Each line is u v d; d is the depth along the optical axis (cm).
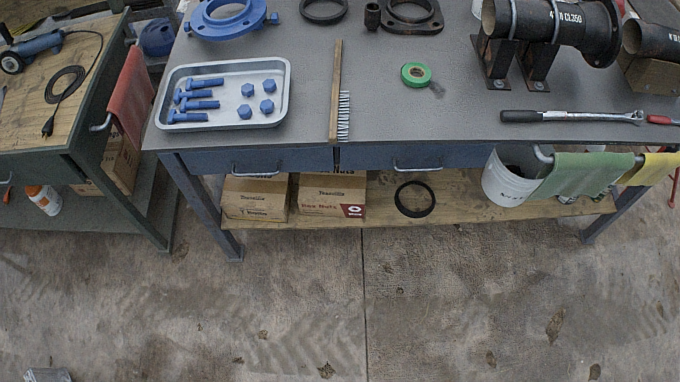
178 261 171.7
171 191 184.7
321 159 108.1
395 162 107.3
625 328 151.2
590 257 169.9
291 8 123.1
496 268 169.5
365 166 111.6
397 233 178.6
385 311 161.8
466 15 121.8
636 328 150.5
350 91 105.3
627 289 160.6
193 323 158.5
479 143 102.8
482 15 101.6
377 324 159.2
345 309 162.5
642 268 165.1
